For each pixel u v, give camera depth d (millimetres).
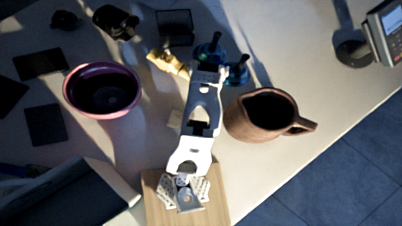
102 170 562
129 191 631
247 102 777
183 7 872
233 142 796
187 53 841
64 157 750
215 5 883
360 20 914
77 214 724
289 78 851
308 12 905
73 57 810
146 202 728
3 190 699
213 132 546
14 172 702
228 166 781
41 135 747
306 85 851
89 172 747
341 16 912
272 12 894
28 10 829
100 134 771
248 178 778
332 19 907
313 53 875
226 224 732
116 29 815
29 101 774
